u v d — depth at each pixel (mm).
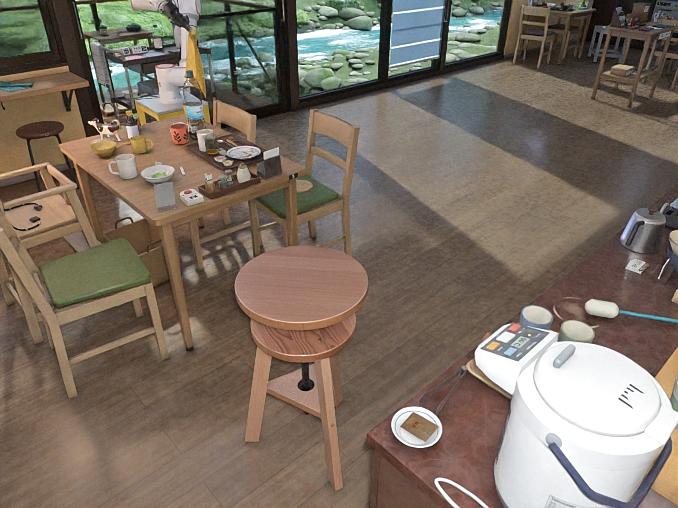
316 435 1973
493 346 783
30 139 3528
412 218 3457
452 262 3005
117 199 3668
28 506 1710
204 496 1754
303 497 1755
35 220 2302
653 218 1445
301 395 1757
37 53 3679
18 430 1973
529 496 746
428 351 2371
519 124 5157
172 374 2235
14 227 2201
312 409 1708
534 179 4017
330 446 1695
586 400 671
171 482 1797
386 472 966
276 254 1673
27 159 3889
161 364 2286
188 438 1955
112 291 2027
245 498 1750
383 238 3231
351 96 5951
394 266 2965
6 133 3721
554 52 8291
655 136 4911
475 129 5010
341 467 1856
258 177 2187
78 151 2504
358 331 2486
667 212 1659
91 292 1991
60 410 2059
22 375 2218
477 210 3563
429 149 4541
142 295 2107
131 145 2574
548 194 3791
